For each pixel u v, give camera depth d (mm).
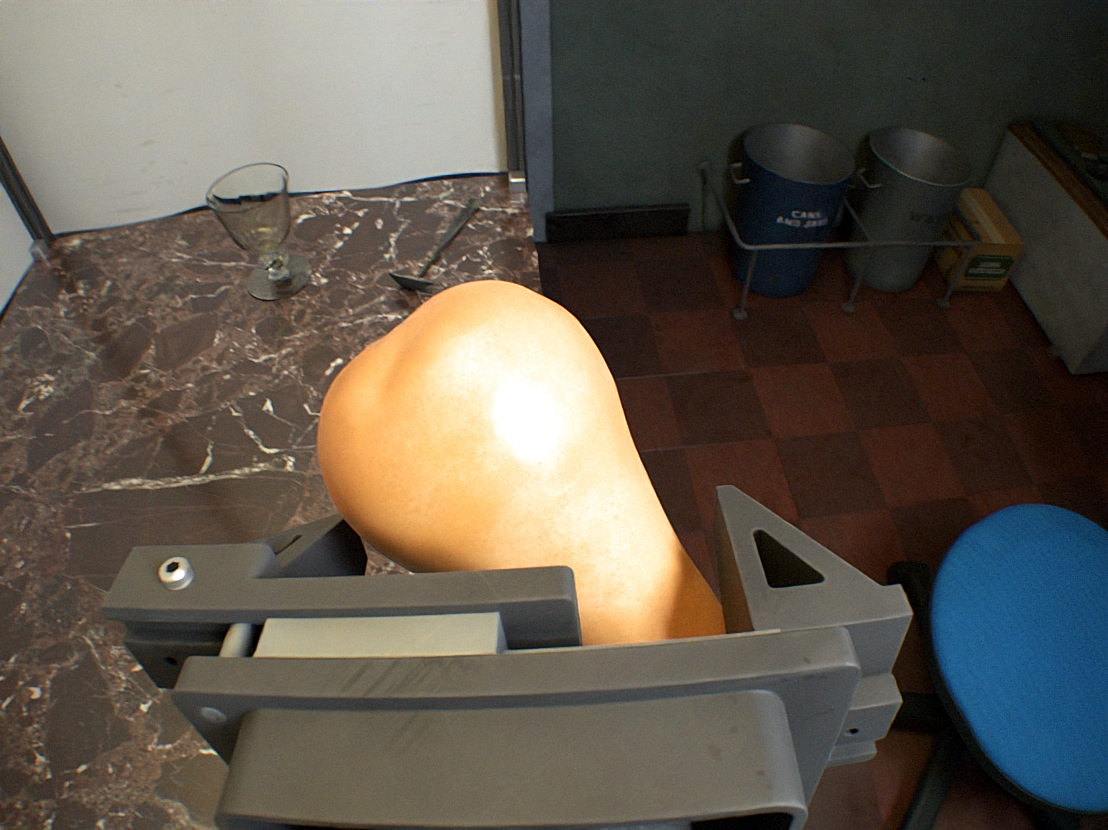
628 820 81
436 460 128
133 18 605
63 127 674
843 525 1534
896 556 1479
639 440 1693
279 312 680
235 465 568
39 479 559
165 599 114
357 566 170
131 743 422
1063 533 938
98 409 609
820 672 92
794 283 1945
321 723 97
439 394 128
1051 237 1785
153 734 427
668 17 1621
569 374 137
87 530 528
